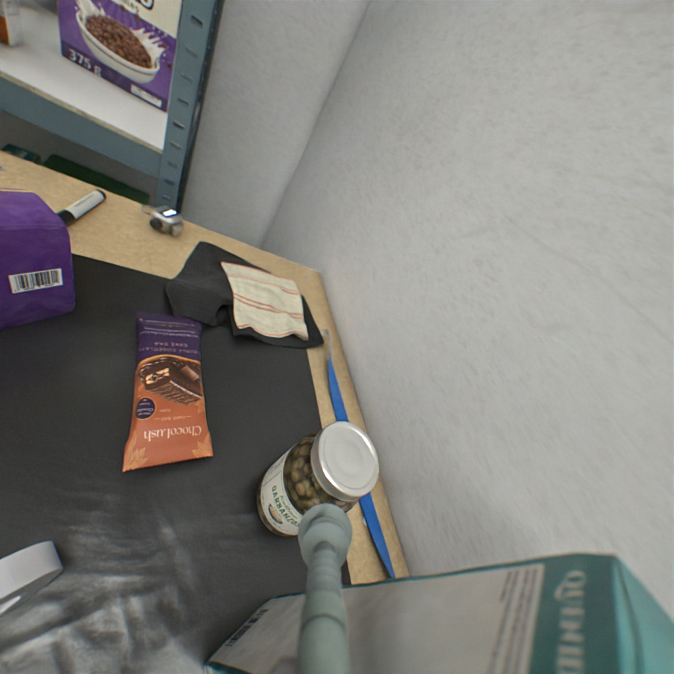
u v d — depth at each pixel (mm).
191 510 264
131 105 590
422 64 527
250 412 362
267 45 817
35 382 261
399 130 549
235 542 267
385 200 543
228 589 244
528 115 332
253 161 1038
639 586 81
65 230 252
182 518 257
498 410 297
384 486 408
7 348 266
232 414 347
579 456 236
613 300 237
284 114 951
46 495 220
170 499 261
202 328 404
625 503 209
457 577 118
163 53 587
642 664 61
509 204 330
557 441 250
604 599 73
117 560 219
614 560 83
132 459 251
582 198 270
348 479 223
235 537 270
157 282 412
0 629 175
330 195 765
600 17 287
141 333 325
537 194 306
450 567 308
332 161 798
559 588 84
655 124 236
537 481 257
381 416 441
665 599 186
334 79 910
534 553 249
